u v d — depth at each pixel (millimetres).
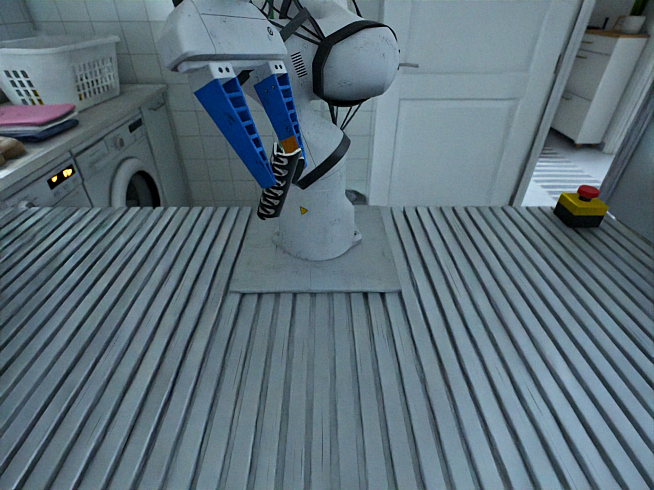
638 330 548
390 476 392
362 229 768
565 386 470
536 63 1786
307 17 494
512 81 1834
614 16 3488
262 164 319
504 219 820
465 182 2165
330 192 618
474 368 492
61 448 405
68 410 453
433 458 396
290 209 655
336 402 452
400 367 495
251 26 325
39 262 688
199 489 371
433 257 701
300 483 376
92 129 1354
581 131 3584
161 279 649
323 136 565
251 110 2098
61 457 399
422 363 499
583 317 570
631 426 426
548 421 431
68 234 769
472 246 732
